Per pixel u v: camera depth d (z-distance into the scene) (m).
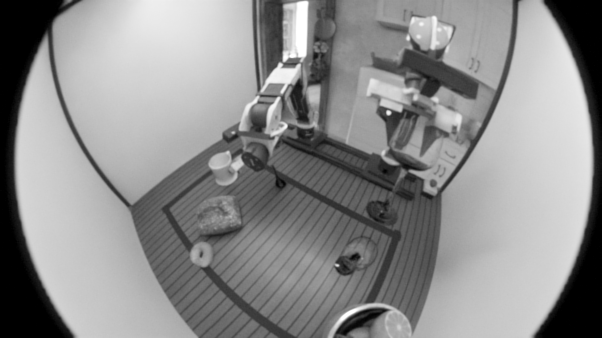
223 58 0.671
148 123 0.492
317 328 0.285
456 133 1.078
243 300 0.335
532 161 0.113
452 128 0.214
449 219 0.454
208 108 0.744
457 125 0.203
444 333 0.132
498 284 0.095
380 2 0.825
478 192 0.330
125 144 0.418
